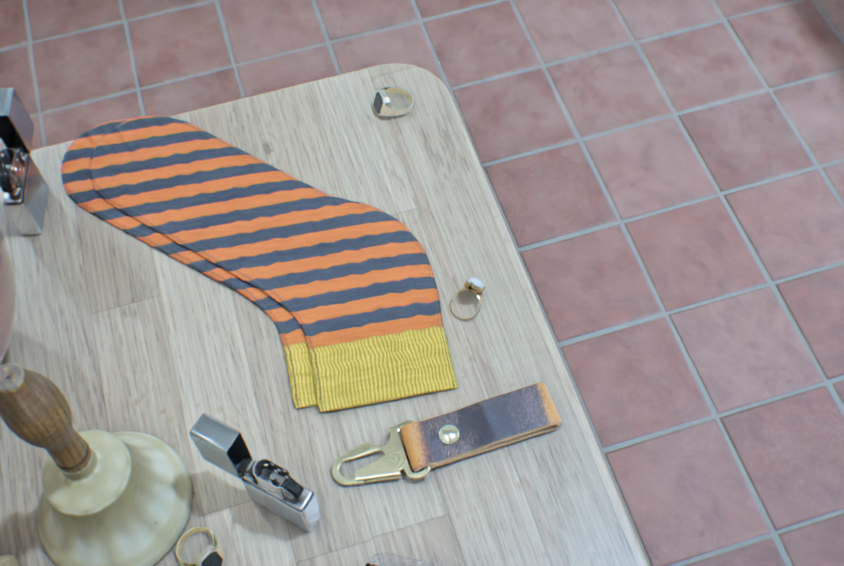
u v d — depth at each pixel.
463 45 1.711
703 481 1.305
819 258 1.471
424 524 0.528
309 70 1.692
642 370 1.389
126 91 1.685
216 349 0.585
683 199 1.533
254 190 0.638
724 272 1.465
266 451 0.552
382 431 0.556
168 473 0.532
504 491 0.536
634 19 1.728
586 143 1.595
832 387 1.368
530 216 1.526
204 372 0.578
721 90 1.642
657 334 1.416
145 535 0.514
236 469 0.511
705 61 1.675
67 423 0.436
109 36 1.749
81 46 1.739
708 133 1.596
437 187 0.640
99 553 0.508
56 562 0.519
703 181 1.549
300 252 0.613
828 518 1.276
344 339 0.581
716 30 1.710
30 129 0.624
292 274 0.605
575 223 1.516
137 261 0.618
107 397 0.572
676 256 1.482
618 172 1.563
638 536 1.273
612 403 1.365
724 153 1.575
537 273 1.474
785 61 1.667
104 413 0.566
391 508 0.533
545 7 1.750
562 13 1.741
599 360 1.399
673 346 1.406
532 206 1.535
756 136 1.590
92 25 1.764
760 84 1.645
